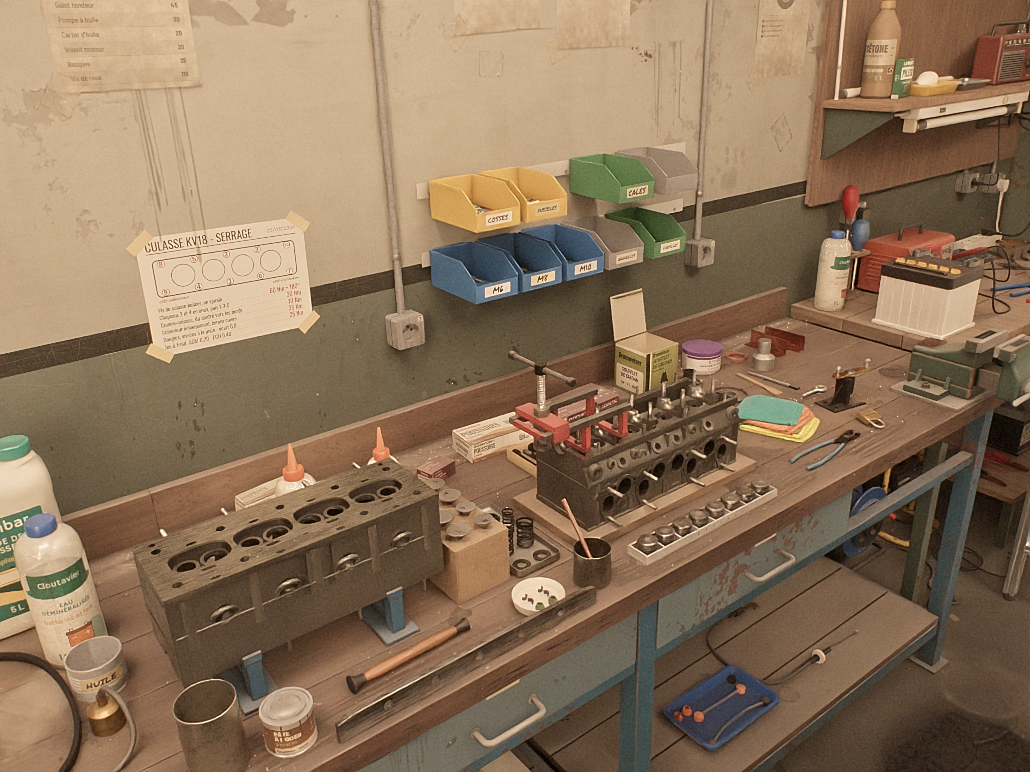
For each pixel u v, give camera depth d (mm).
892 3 2230
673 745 1956
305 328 1634
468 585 1346
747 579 1626
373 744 1109
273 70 1451
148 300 1441
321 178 1563
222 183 1457
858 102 2251
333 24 1490
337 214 1604
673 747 1950
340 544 1175
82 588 1210
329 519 1195
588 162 1839
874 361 2211
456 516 1400
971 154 2919
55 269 1341
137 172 1370
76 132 1301
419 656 1239
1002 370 1876
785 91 2283
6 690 1203
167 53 1342
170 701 1172
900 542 2940
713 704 2047
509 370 1987
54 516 1188
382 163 1628
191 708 1058
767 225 2413
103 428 1461
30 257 1315
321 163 1554
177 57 1353
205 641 1091
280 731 1056
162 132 1375
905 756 2123
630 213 2051
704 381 2127
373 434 1778
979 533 3005
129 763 1075
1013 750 2130
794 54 2256
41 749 1100
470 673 1203
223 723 1010
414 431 1841
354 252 1650
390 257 1702
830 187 2475
